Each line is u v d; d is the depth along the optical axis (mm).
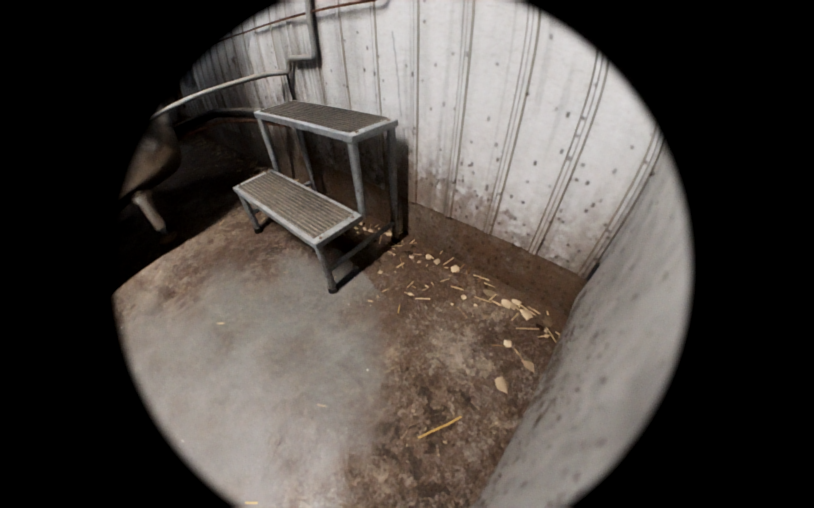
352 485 405
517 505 190
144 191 707
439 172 640
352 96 672
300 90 785
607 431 141
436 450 444
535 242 572
